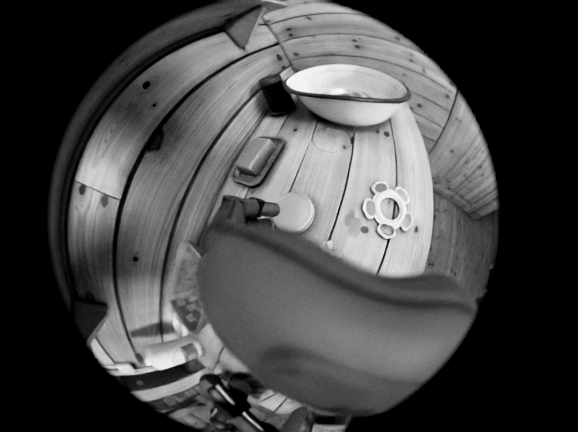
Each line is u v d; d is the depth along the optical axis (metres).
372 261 0.161
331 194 0.217
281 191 0.260
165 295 0.250
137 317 0.155
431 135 0.225
